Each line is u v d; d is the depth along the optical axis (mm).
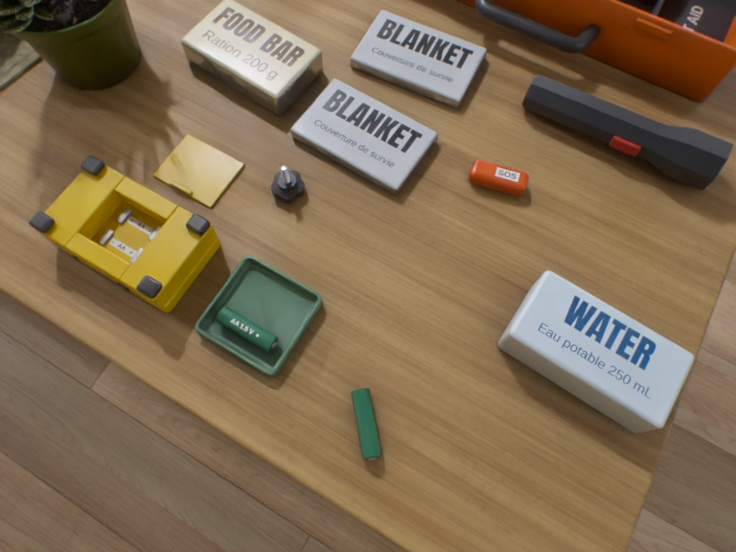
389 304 439
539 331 390
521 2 524
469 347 426
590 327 391
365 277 448
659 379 377
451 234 463
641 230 465
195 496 1088
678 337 430
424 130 487
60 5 451
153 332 429
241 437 400
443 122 506
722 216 470
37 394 1161
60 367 1183
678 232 464
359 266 451
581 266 452
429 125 504
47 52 464
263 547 1054
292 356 423
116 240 441
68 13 448
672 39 476
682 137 452
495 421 405
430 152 493
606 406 390
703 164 448
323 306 438
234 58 497
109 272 410
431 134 485
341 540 1060
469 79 508
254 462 1112
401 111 510
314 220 467
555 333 389
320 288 444
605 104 472
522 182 463
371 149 479
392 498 385
